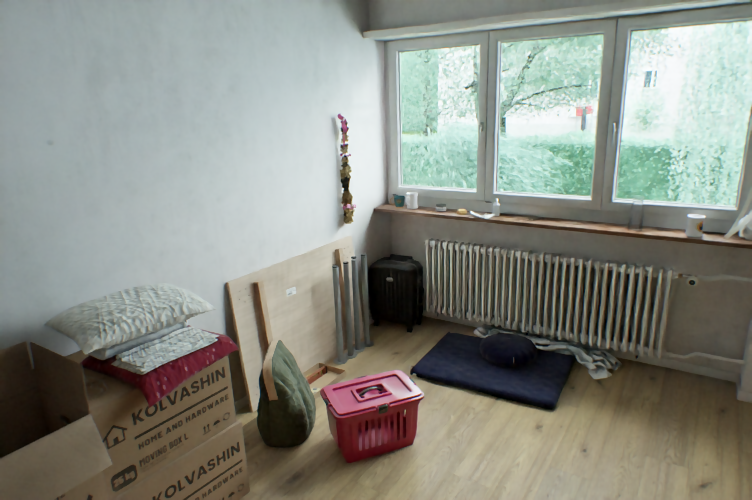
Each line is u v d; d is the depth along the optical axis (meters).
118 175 2.363
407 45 3.883
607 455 2.676
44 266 2.146
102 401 1.882
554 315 3.644
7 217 2.011
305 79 3.322
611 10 2.897
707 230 3.157
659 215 3.278
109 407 1.883
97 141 2.264
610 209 3.404
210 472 2.295
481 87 3.662
